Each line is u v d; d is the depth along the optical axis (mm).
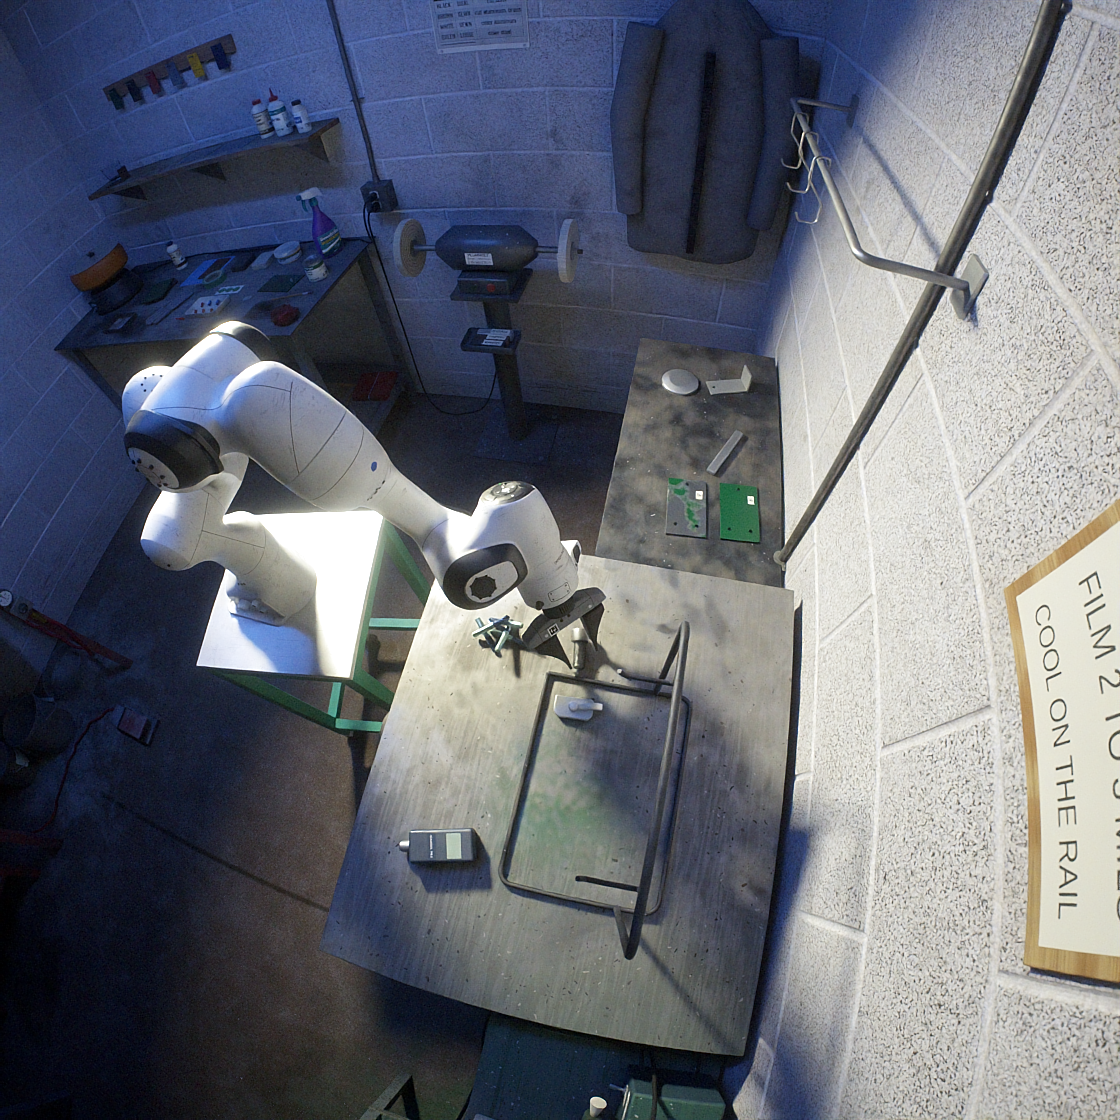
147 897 1393
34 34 893
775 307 1480
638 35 934
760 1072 513
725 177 1248
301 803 1583
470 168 1463
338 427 499
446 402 2466
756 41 905
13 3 752
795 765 763
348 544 1085
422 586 1393
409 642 1864
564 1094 607
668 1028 575
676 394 1309
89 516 2043
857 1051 348
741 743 776
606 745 789
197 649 1880
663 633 875
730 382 1321
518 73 1167
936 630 446
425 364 2333
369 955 639
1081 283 262
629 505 1145
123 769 1629
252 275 1684
